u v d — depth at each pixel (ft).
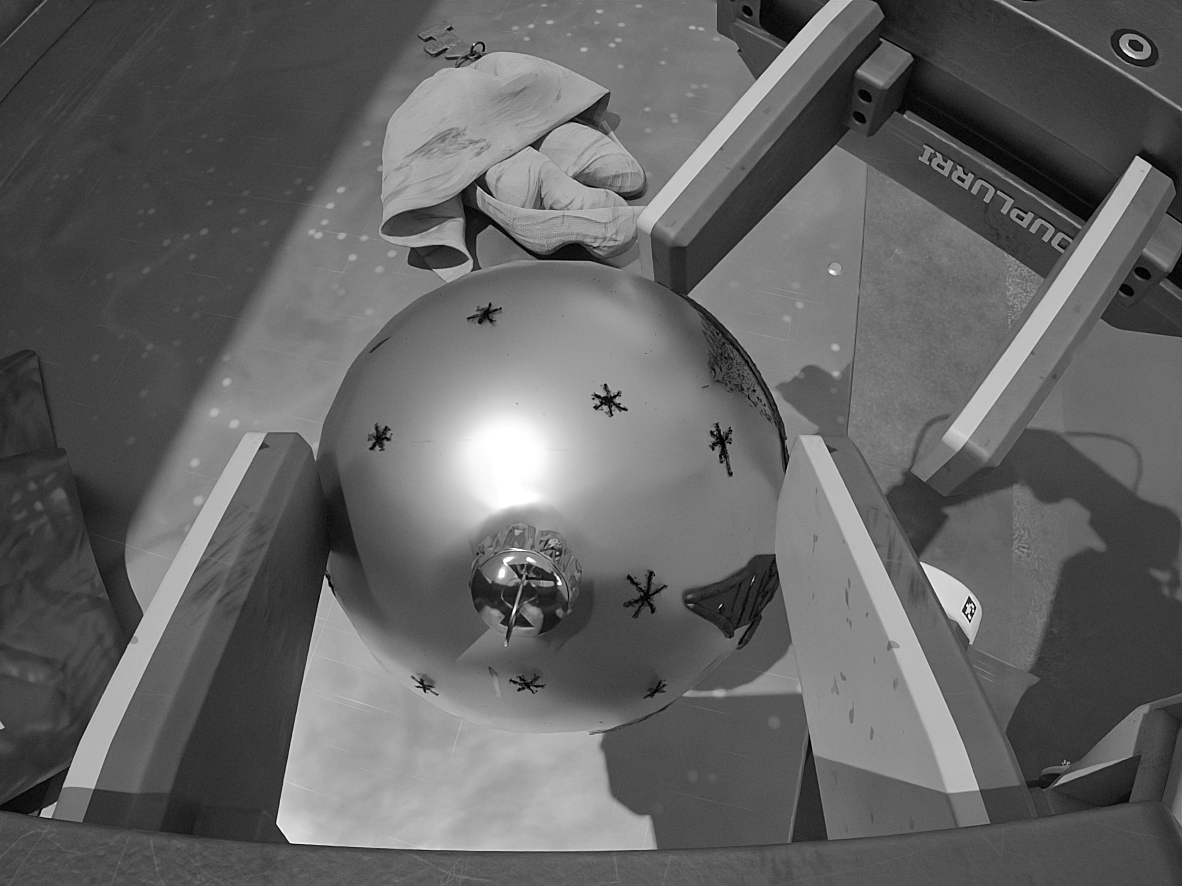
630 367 0.330
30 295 1.408
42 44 1.795
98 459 1.232
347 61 1.708
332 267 1.410
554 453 0.313
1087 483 3.949
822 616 0.304
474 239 1.433
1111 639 3.545
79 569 1.064
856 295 1.361
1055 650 3.535
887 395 4.227
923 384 4.257
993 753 0.204
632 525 0.318
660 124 1.576
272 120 1.617
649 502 0.320
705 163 0.405
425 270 1.401
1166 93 0.326
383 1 1.825
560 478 0.312
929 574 3.068
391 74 1.677
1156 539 3.783
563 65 1.676
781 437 0.409
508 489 0.312
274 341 1.335
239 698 0.249
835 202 1.468
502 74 1.396
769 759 1.005
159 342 1.342
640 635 0.330
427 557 0.322
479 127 1.358
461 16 1.779
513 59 1.400
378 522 0.332
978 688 0.223
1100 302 0.347
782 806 0.976
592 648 0.329
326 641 1.089
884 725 0.240
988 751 0.204
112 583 1.130
